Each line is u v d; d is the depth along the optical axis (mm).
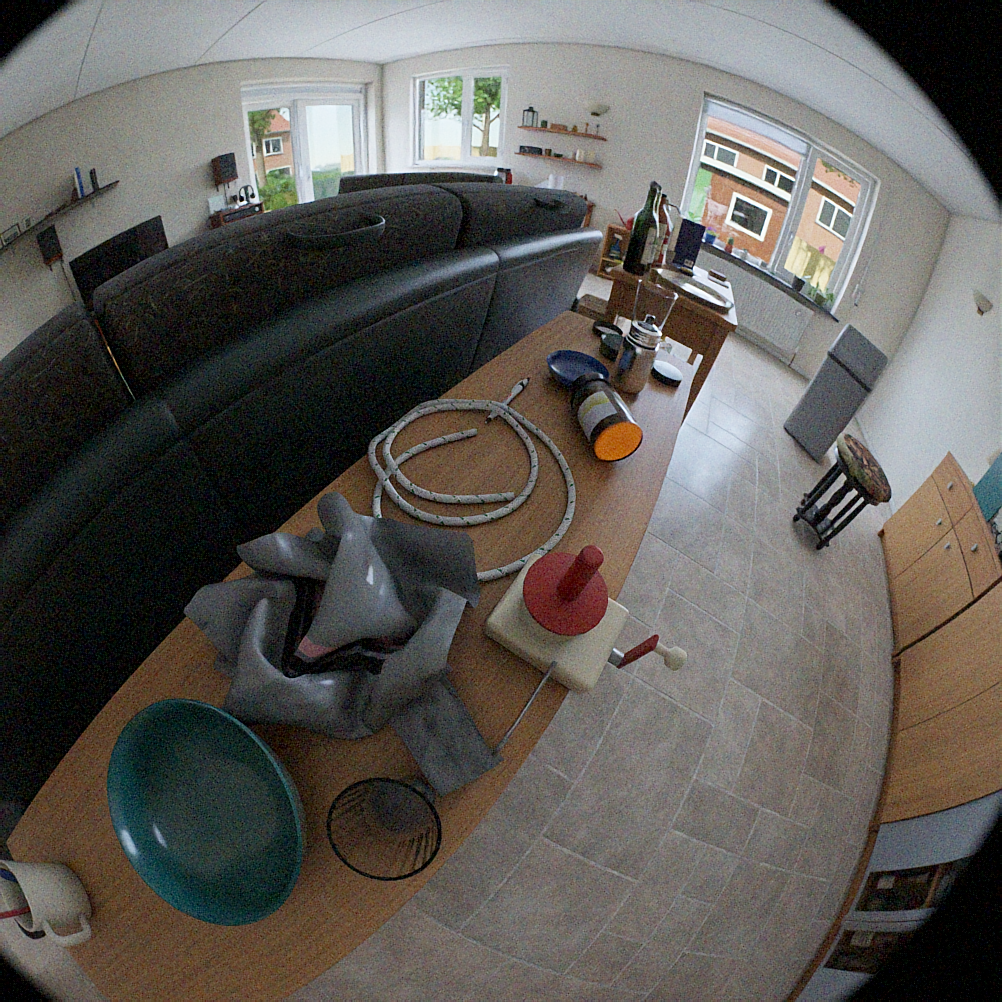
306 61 1621
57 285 1452
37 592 175
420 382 601
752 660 838
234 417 312
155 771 186
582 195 2588
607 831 597
